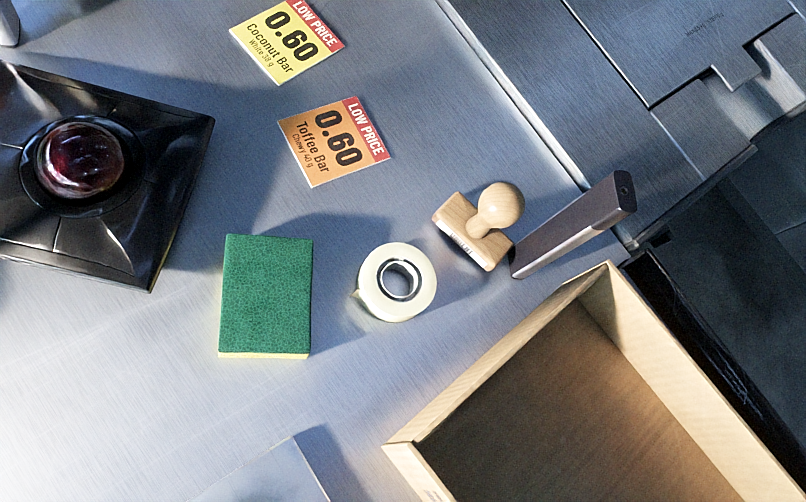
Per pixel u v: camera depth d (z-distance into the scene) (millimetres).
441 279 438
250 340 363
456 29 517
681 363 413
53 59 408
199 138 393
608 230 496
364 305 412
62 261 349
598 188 348
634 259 458
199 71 436
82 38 419
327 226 426
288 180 429
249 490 350
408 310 403
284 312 374
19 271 361
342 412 388
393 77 483
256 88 445
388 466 386
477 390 415
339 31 482
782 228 1567
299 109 449
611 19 563
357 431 387
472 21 513
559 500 407
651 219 500
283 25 466
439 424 345
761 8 633
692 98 560
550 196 490
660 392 449
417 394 406
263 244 384
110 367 358
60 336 356
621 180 336
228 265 374
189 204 403
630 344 444
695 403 426
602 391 442
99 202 354
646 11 580
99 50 419
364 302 408
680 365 415
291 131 440
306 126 444
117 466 343
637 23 571
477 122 492
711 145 547
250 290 373
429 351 418
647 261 453
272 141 435
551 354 440
